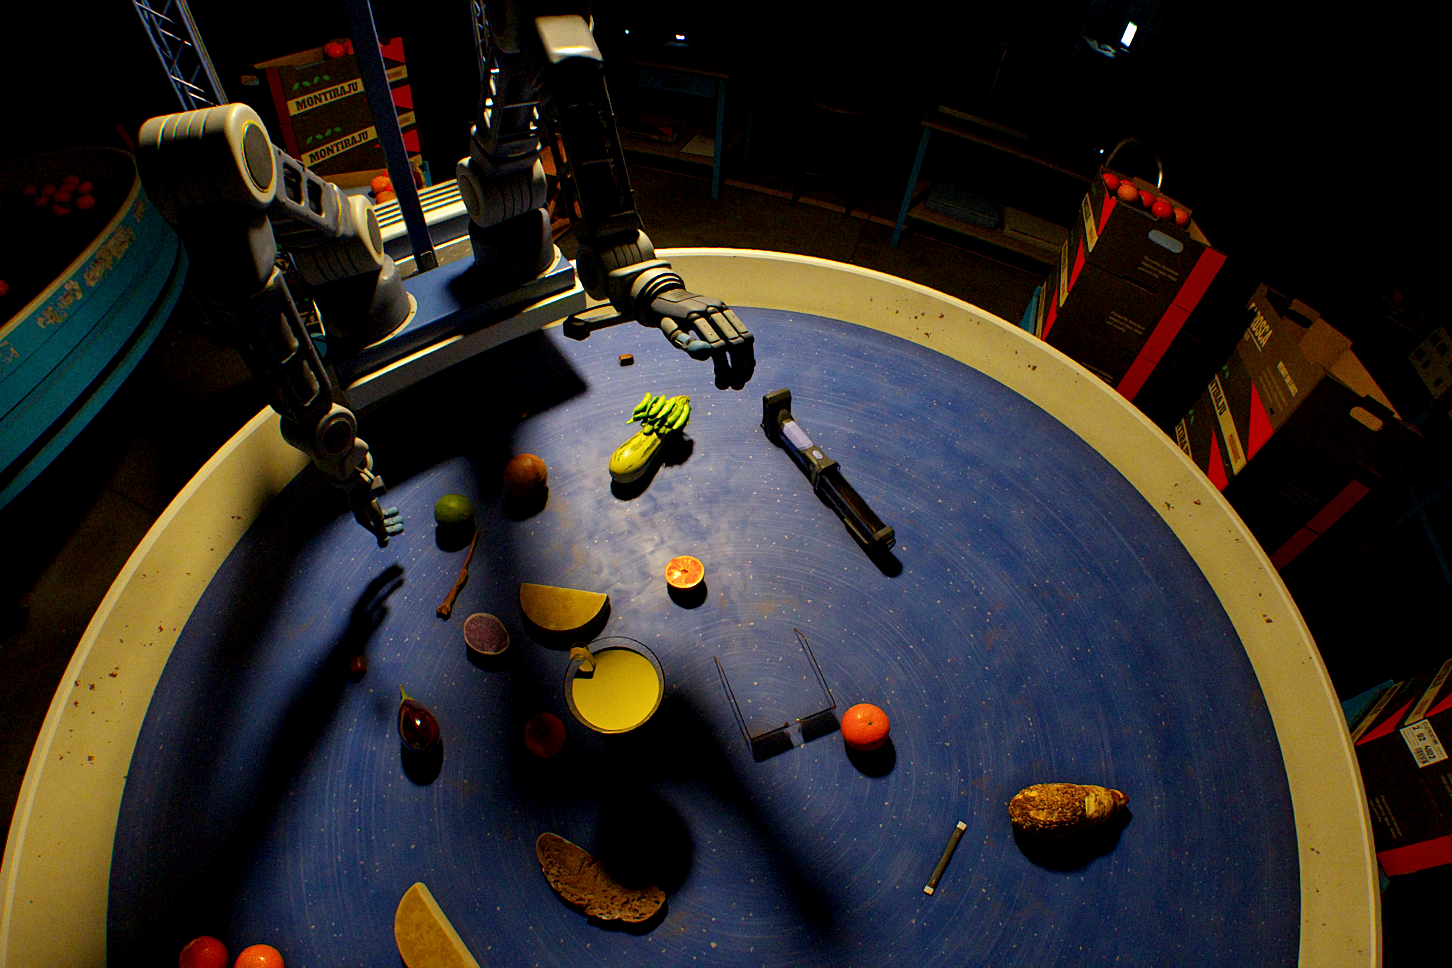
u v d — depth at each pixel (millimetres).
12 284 1024
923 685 874
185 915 491
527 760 718
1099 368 1403
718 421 1101
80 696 517
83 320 999
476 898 607
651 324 587
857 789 773
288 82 1099
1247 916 715
